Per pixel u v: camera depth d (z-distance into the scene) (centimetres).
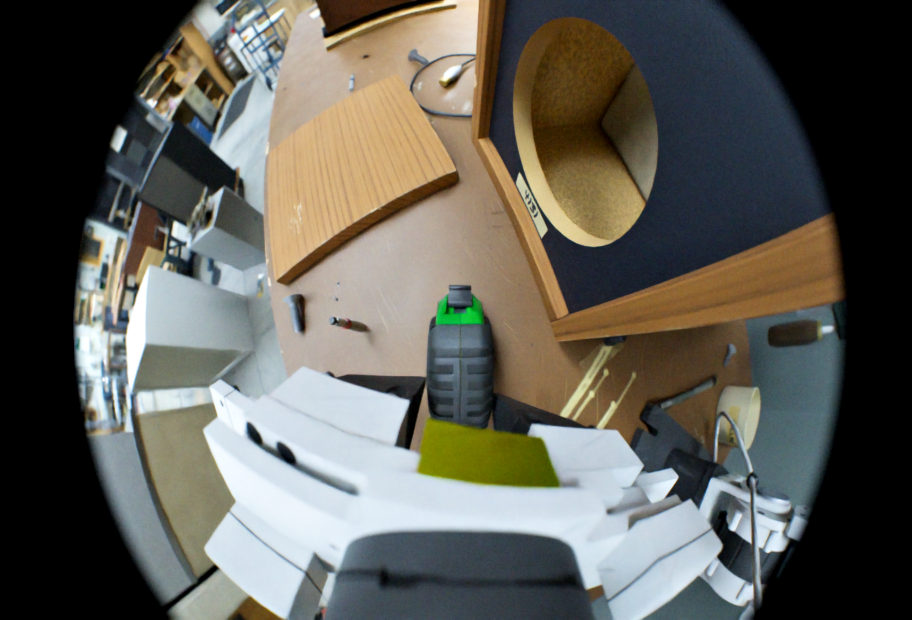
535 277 17.7
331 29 19.0
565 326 15.3
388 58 21.2
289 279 17.7
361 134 17.8
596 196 17.3
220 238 64.7
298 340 17.6
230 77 117.3
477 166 19.1
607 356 17.7
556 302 16.4
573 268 13.7
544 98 14.3
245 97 128.8
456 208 18.7
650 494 5.8
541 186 15.1
